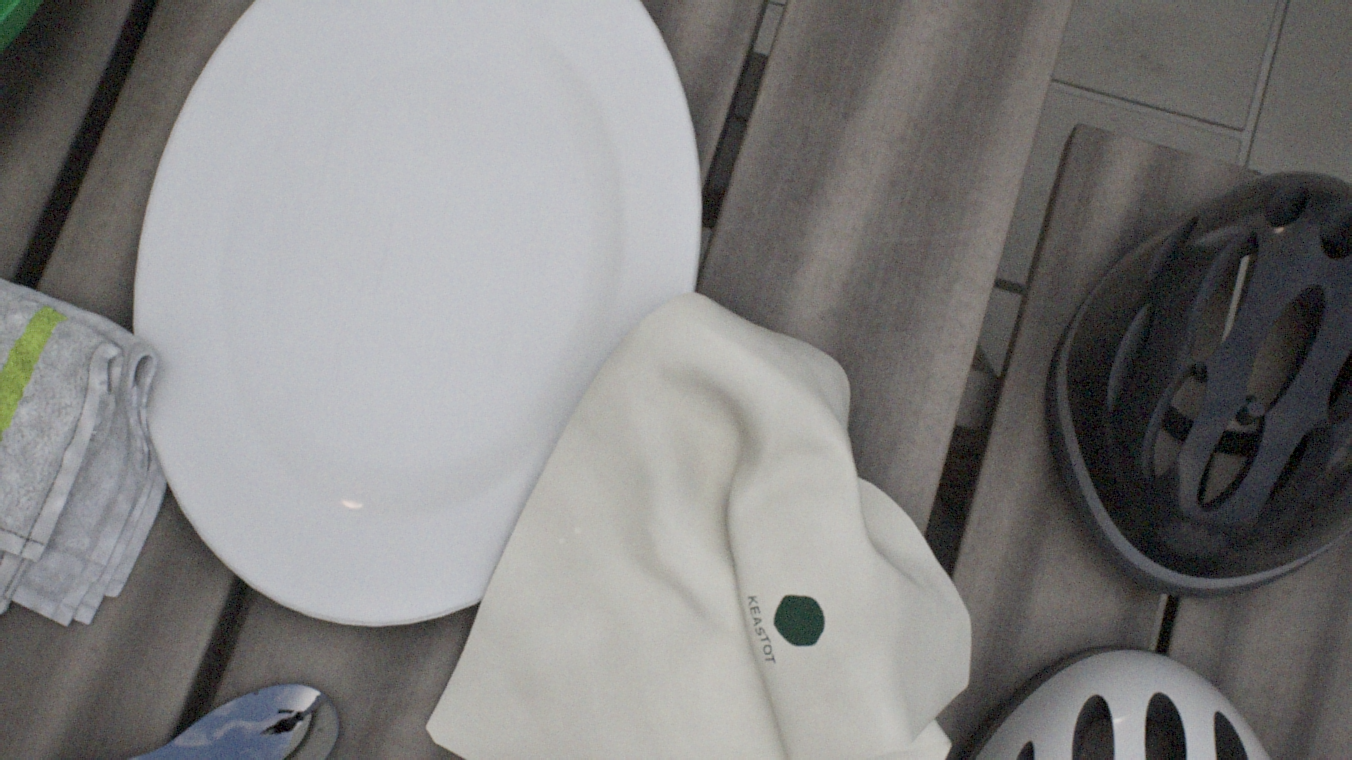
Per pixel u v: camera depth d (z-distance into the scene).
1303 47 1.707
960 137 0.894
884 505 0.830
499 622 0.802
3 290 0.857
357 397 0.848
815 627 0.773
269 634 0.826
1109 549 1.092
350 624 0.828
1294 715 1.109
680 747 0.805
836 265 0.876
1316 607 1.126
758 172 0.888
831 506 0.777
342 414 0.845
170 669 0.822
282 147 0.876
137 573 0.833
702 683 0.813
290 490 0.824
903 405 0.857
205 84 0.869
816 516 0.777
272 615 0.828
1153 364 1.049
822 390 0.801
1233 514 1.032
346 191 0.875
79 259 0.872
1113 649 1.061
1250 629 1.122
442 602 0.805
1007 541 1.135
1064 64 1.700
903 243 0.879
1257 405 1.034
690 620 0.807
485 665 0.808
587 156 0.878
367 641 0.826
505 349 0.854
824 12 0.911
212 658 0.839
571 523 0.810
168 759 0.797
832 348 0.865
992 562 1.131
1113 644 1.118
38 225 0.880
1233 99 1.692
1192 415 1.157
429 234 0.869
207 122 0.865
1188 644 1.119
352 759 0.812
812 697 0.778
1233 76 1.698
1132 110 1.691
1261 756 1.009
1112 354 1.073
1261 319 1.037
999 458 1.149
